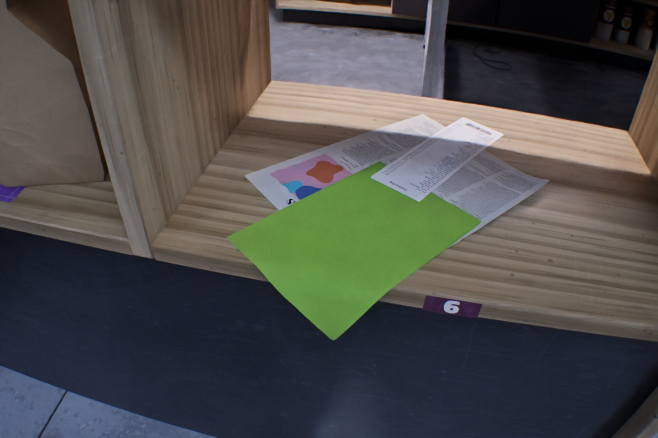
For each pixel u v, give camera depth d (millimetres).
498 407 557
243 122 654
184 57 469
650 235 479
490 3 2169
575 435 566
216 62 547
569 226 491
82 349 715
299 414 670
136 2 367
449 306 422
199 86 516
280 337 560
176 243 468
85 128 495
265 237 474
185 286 541
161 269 533
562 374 494
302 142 613
